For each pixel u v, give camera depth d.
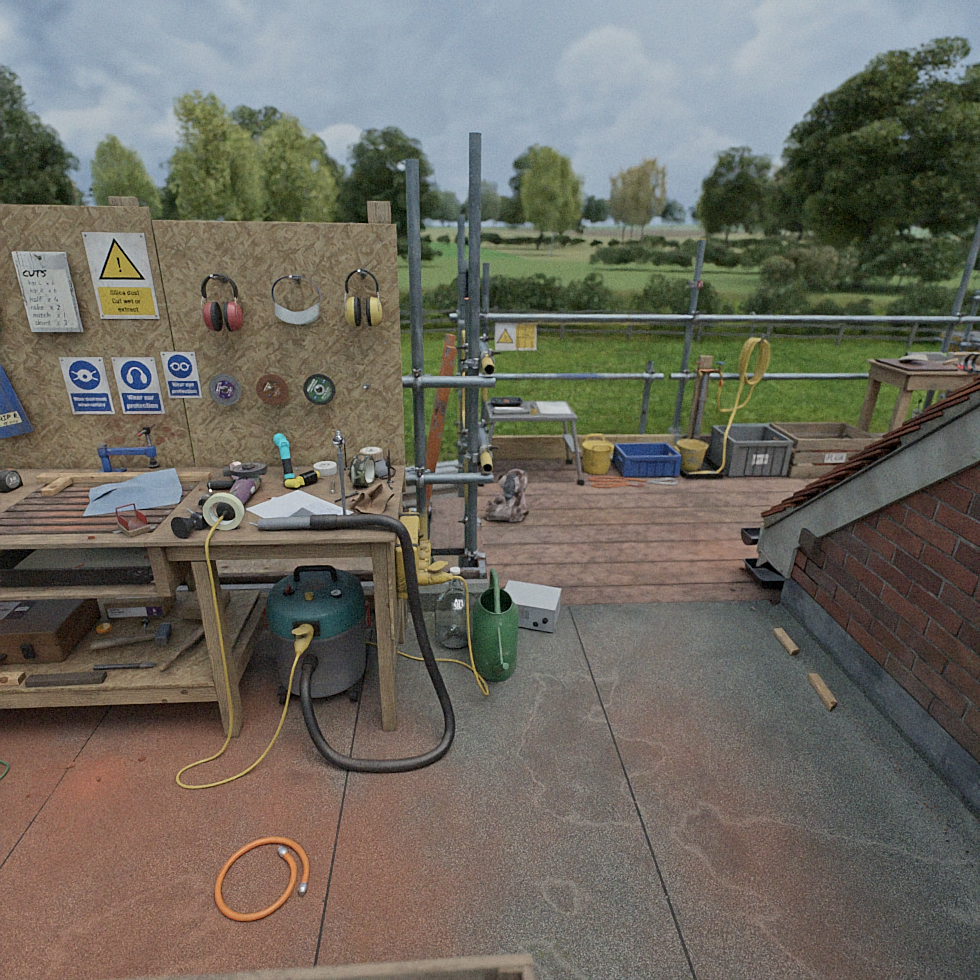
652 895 1.675
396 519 1.896
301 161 47.040
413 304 2.430
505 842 1.812
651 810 1.918
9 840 1.797
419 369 2.484
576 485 4.347
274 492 2.166
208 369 2.242
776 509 2.885
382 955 1.526
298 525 1.884
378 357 2.265
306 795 1.953
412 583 1.960
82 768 2.034
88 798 1.929
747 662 2.588
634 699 2.371
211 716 2.259
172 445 2.343
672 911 1.635
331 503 2.087
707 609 2.946
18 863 1.730
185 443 2.344
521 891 1.679
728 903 1.656
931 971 1.511
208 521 1.878
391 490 2.197
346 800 1.935
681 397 4.749
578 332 26.362
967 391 1.824
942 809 1.931
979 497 1.833
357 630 2.268
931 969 1.515
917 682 2.083
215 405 2.295
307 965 1.505
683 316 4.456
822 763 2.100
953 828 1.878
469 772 2.043
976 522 1.847
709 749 2.148
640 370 19.735
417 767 2.040
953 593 1.931
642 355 22.140
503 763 2.080
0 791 1.950
